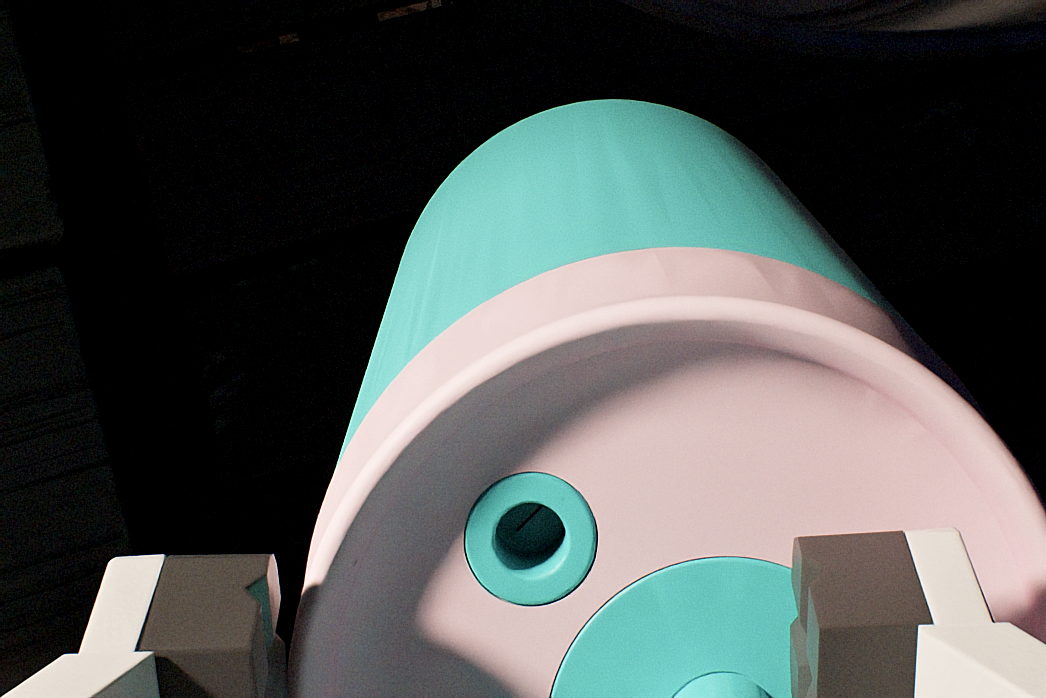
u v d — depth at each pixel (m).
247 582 0.177
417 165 0.864
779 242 0.213
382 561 0.191
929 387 0.183
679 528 0.192
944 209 0.930
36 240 0.487
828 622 0.168
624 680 0.196
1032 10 0.743
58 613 0.481
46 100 1.314
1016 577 0.192
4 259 0.500
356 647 0.193
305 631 0.189
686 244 0.202
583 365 0.186
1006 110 0.942
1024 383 1.492
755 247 0.206
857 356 0.183
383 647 0.194
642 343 0.184
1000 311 1.491
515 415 0.188
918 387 0.184
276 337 0.842
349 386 0.849
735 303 0.182
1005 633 0.165
